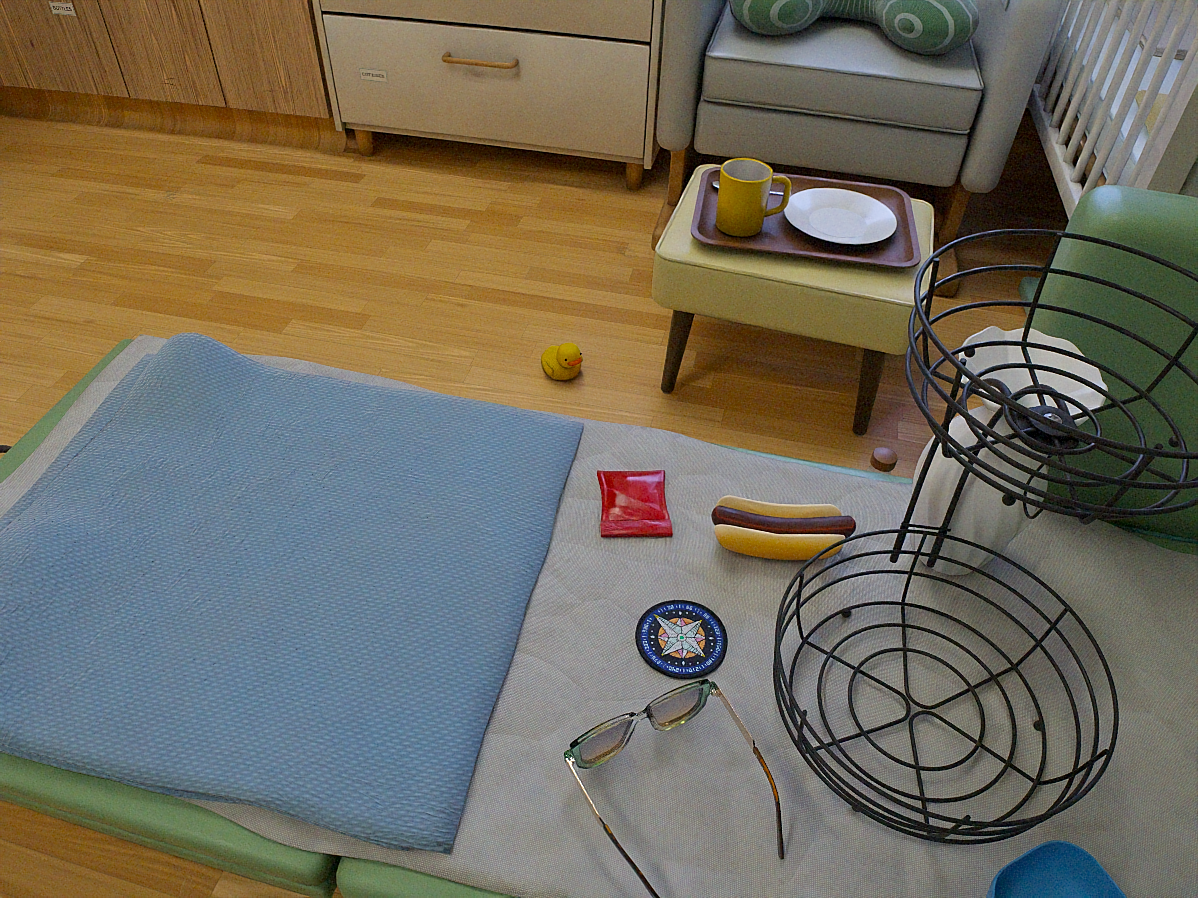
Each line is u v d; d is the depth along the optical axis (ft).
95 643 2.540
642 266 5.900
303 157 6.996
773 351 5.247
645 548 2.931
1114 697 2.204
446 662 2.544
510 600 2.728
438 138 6.684
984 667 2.569
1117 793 2.323
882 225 4.344
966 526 2.602
